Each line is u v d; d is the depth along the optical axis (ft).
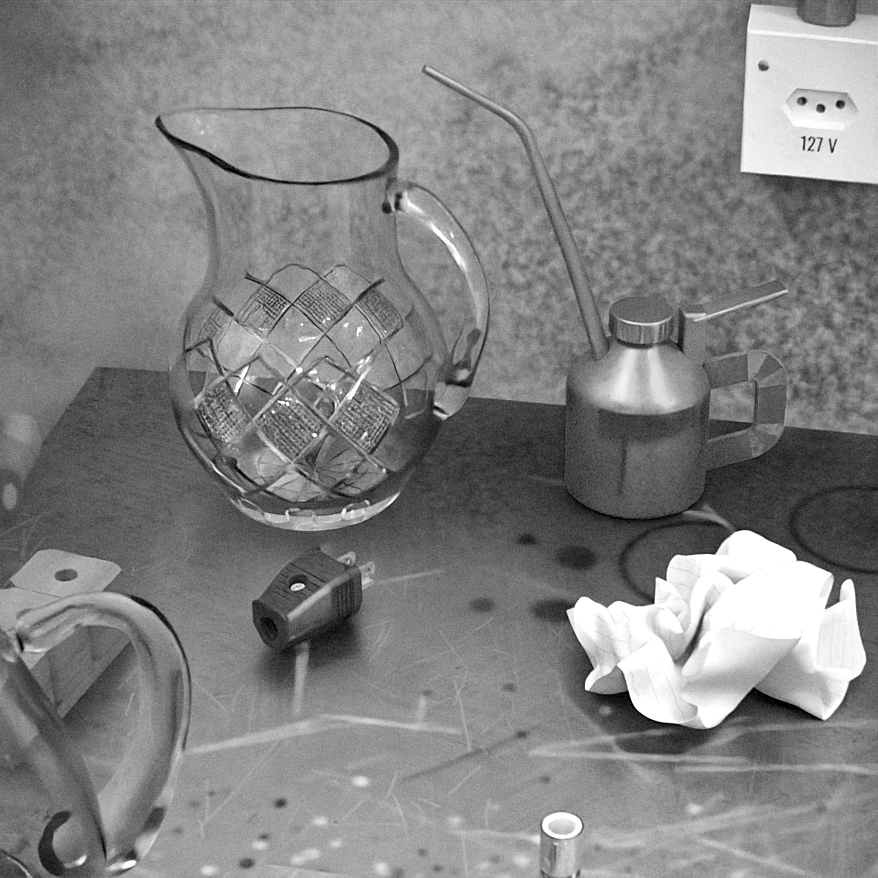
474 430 3.497
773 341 3.424
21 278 3.685
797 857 2.547
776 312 3.392
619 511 3.225
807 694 2.764
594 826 2.613
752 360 3.218
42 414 3.848
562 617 3.013
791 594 2.743
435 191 3.408
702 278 3.385
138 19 3.341
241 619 3.030
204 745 2.776
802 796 2.649
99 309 3.687
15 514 1.729
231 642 2.981
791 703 2.803
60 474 3.406
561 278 3.448
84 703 2.861
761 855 2.553
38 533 3.249
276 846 2.595
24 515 3.297
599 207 3.357
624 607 2.959
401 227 3.461
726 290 3.388
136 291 3.648
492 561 3.148
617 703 2.834
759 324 3.412
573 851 2.341
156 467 3.416
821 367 3.428
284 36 3.304
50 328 3.734
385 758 2.744
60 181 3.552
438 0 3.210
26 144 3.524
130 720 2.826
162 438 3.500
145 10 3.328
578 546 3.176
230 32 3.320
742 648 2.671
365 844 2.595
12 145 3.531
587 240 3.397
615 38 3.180
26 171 3.555
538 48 3.220
